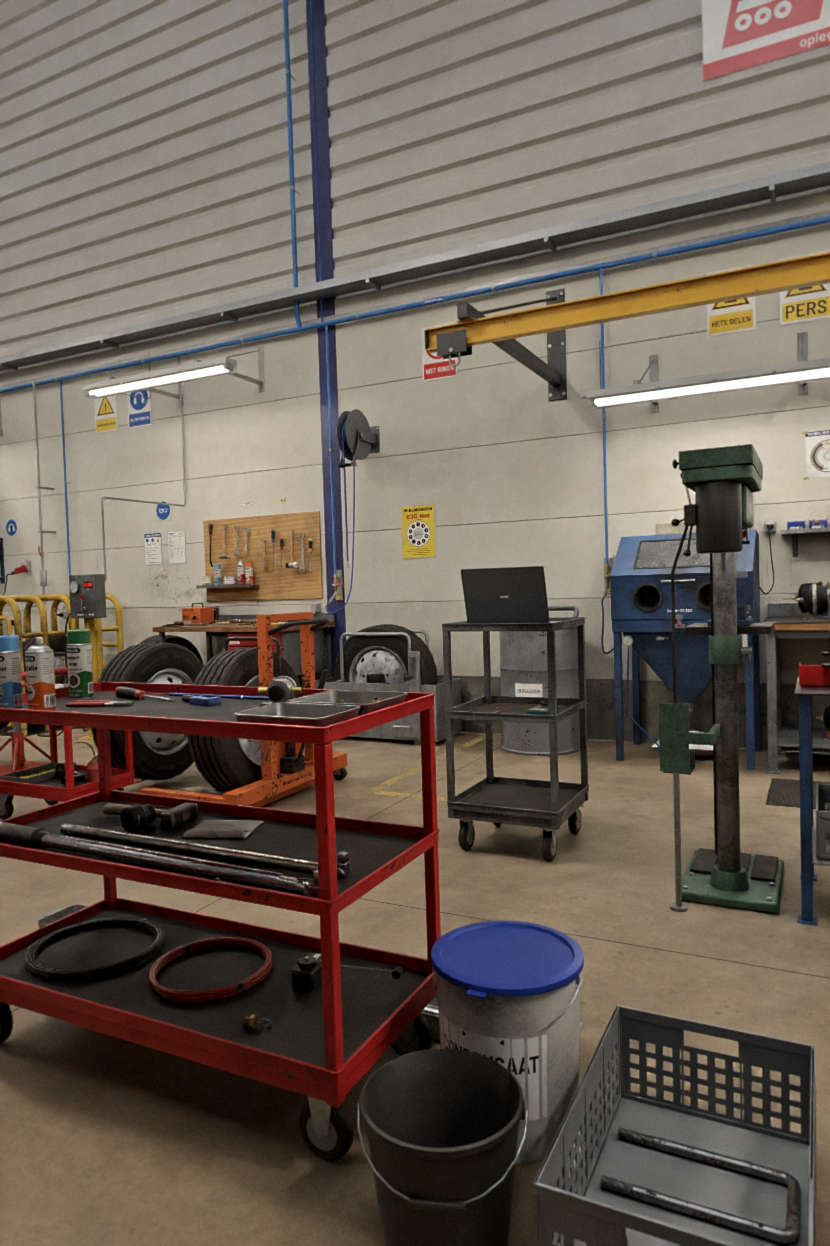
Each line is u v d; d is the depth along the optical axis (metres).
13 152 8.448
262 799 4.221
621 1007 1.810
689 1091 1.754
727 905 2.865
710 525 2.733
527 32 5.942
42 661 2.058
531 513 6.104
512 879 3.211
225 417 7.364
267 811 2.247
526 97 5.969
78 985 2.028
